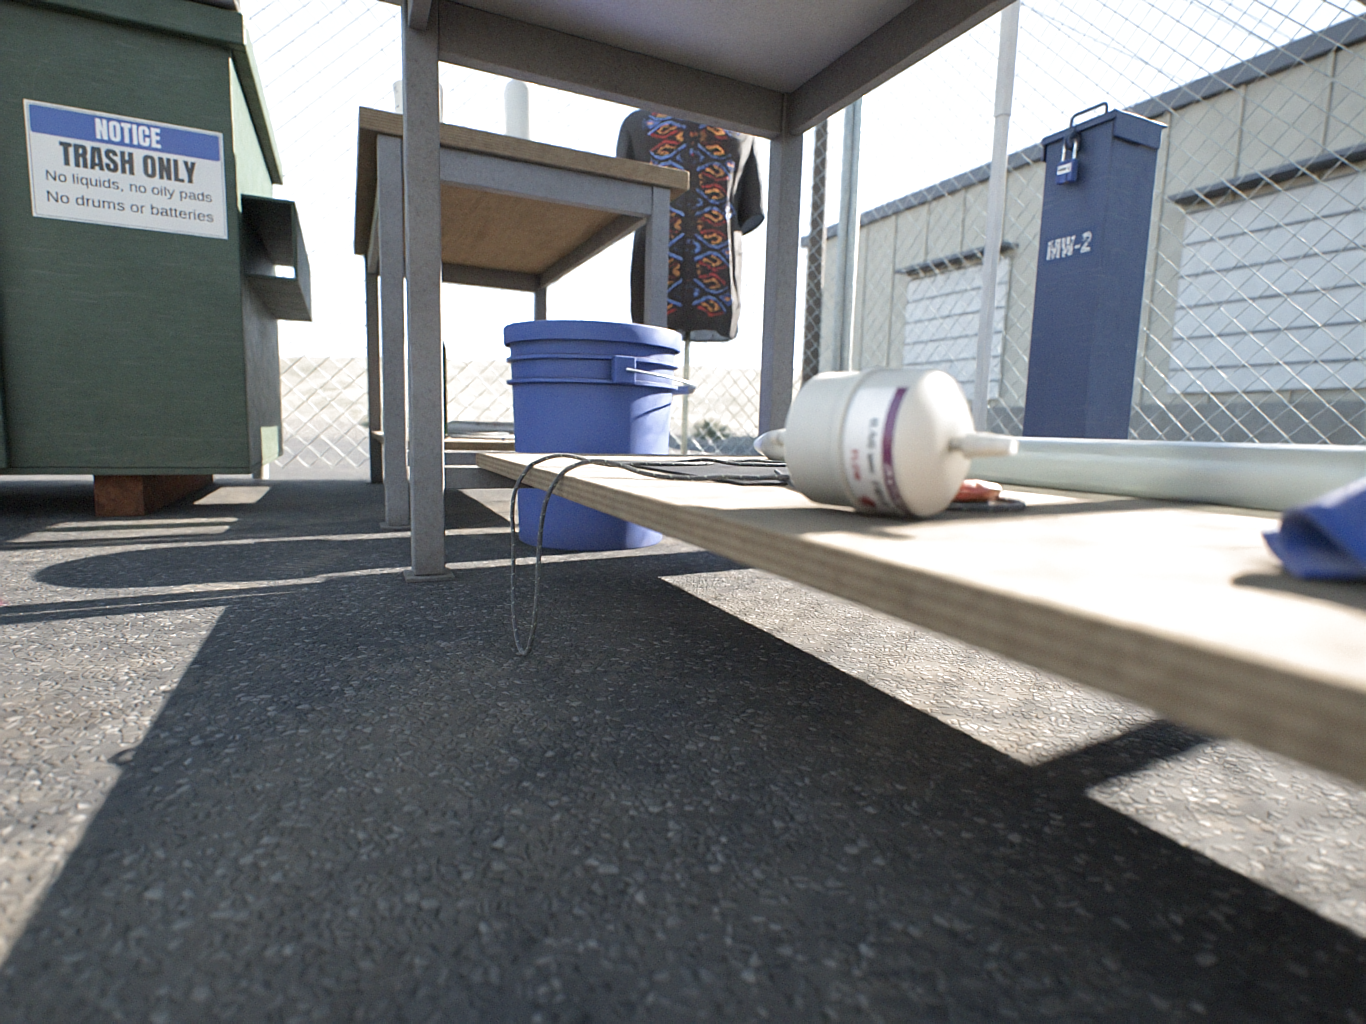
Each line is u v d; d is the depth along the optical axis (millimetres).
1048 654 174
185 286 1399
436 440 920
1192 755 478
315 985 263
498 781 417
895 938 297
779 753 463
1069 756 471
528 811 386
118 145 1329
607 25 911
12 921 292
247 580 905
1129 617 161
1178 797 421
